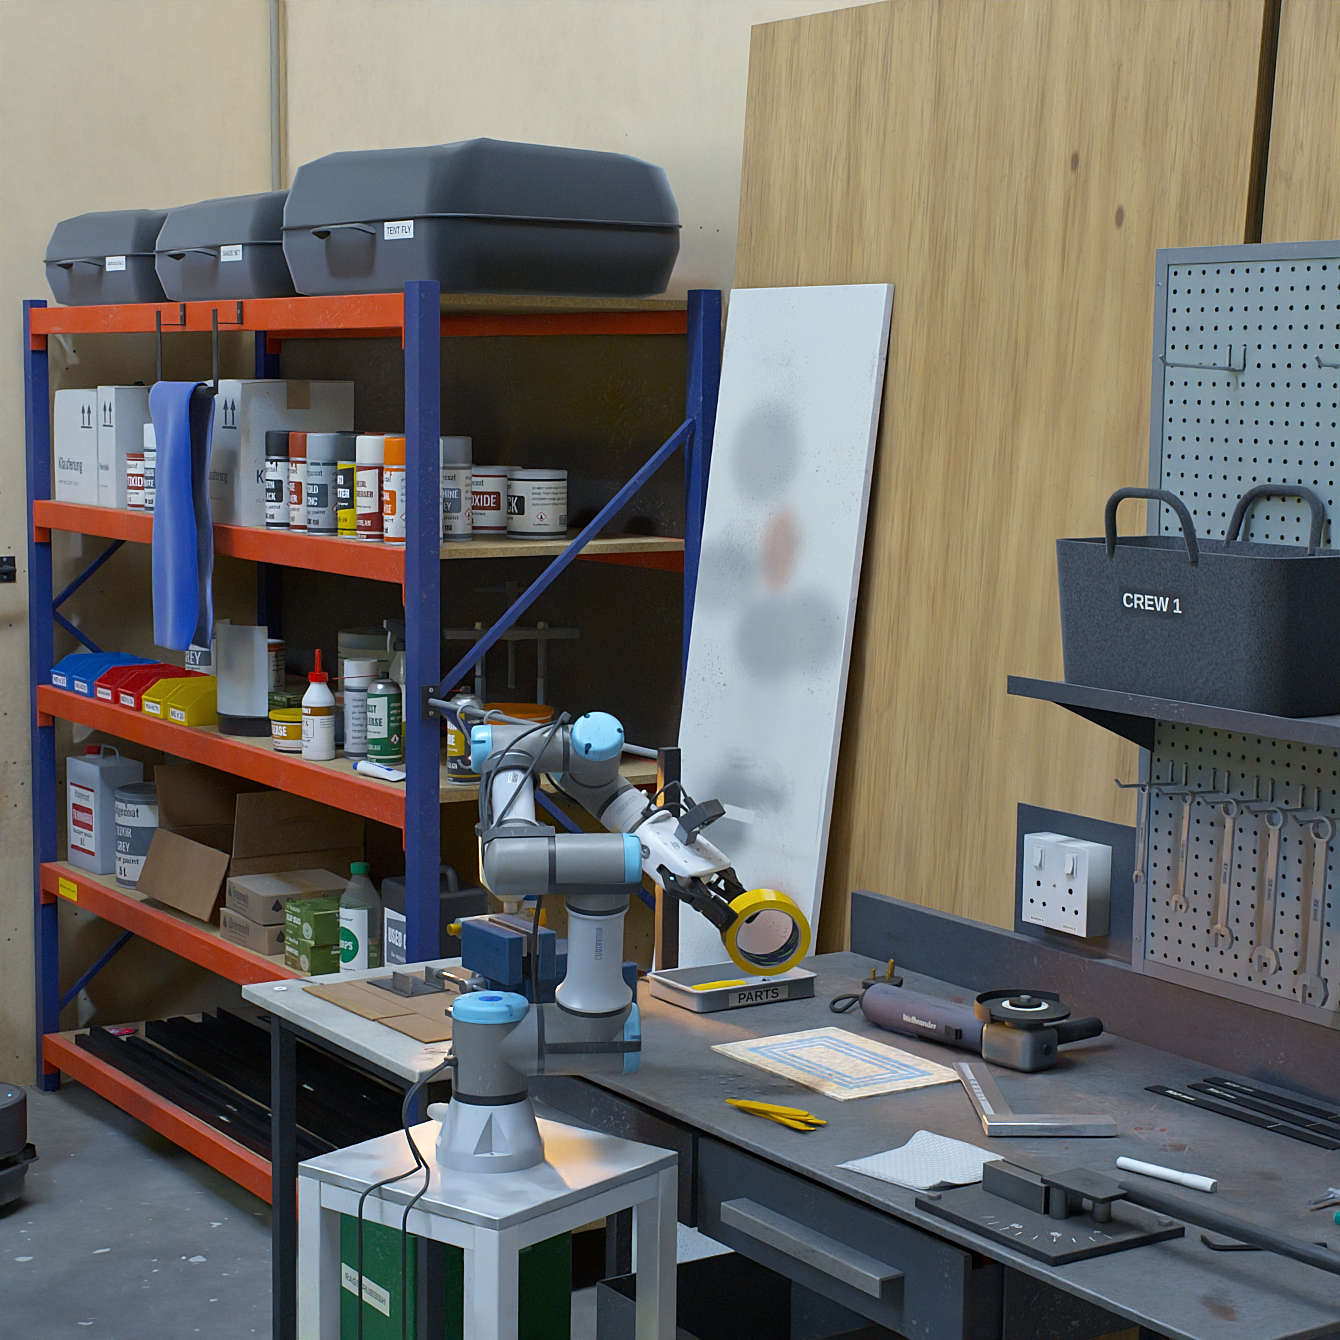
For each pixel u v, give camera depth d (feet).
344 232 14.877
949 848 13.277
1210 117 11.773
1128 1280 8.358
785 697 14.158
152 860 18.043
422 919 14.431
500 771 10.120
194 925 17.396
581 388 16.430
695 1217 10.385
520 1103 9.996
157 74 19.659
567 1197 9.683
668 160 15.793
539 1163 10.035
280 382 16.307
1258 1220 8.965
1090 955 11.654
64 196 19.371
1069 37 12.562
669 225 14.726
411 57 18.459
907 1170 9.431
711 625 14.793
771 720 14.252
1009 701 12.896
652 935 16.458
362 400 18.999
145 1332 14.894
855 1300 9.474
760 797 14.290
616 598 16.227
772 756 14.222
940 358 13.362
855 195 13.969
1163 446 11.000
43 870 19.480
